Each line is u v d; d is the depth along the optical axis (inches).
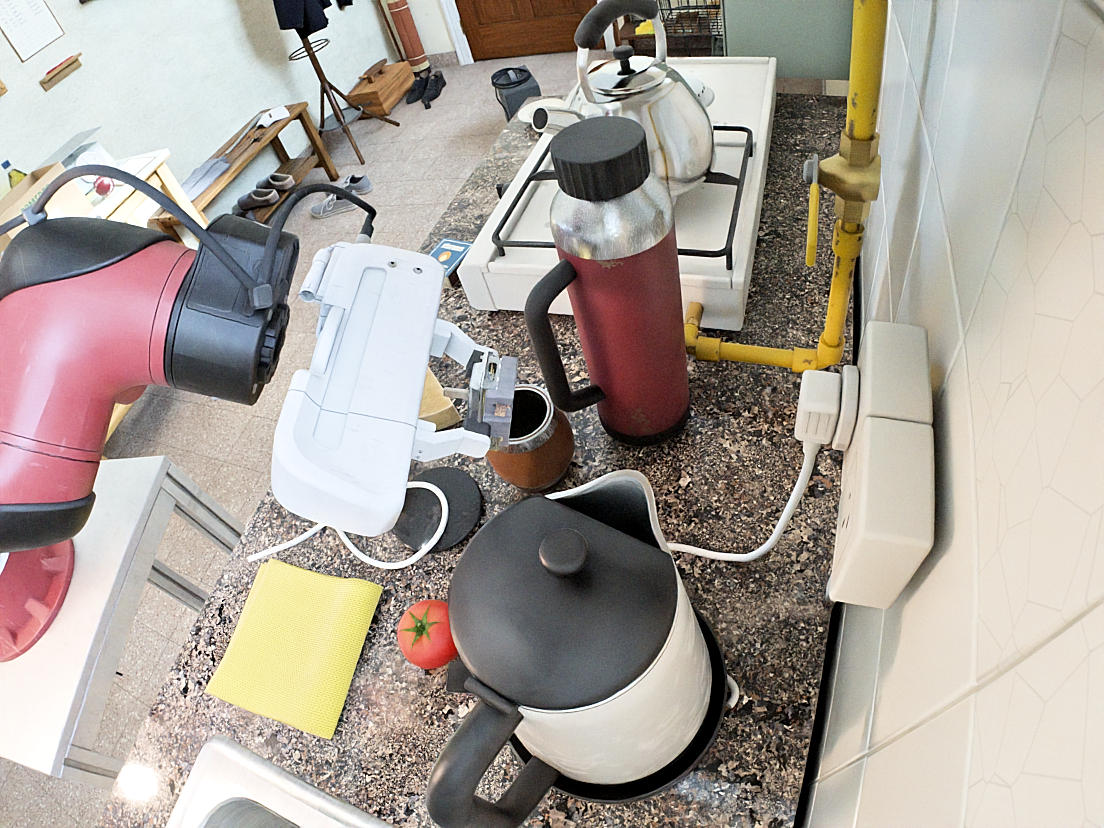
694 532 21.22
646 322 18.68
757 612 18.99
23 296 10.87
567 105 35.33
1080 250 5.03
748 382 24.48
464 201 37.47
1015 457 6.45
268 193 109.20
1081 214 5.00
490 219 29.34
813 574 19.24
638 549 12.06
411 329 15.11
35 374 10.92
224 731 20.25
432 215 102.36
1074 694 4.03
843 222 16.83
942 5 10.84
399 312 15.27
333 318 13.70
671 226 16.97
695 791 16.17
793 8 33.76
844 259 17.74
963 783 5.84
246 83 108.12
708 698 16.01
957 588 7.84
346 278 15.20
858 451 10.35
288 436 11.92
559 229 16.97
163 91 91.79
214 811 18.43
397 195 109.80
